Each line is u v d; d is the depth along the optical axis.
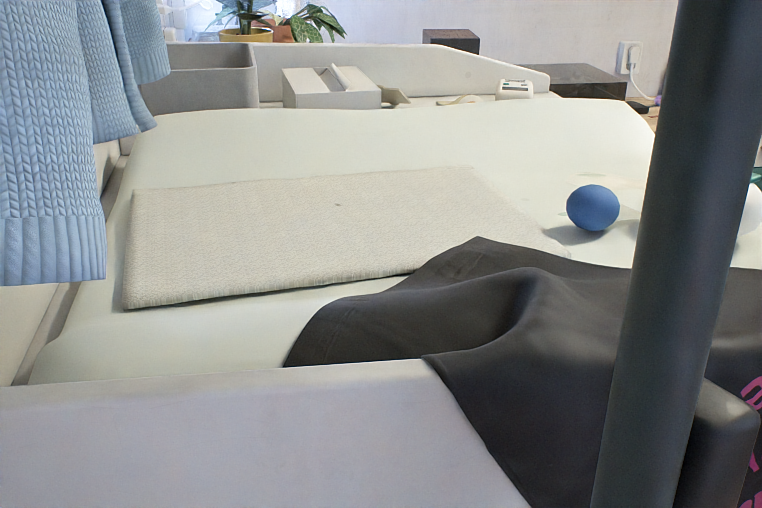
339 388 0.327
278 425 0.329
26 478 0.318
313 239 0.624
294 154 0.804
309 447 0.338
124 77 0.398
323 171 0.790
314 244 0.616
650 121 2.416
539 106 0.893
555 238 0.641
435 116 0.871
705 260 0.167
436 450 0.352
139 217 0.661
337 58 1.177
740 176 0.159
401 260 0.584
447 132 0.852
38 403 0.305
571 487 0.361
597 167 0.824
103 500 0.330
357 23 2.501
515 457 0.352
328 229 0.643
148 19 0.518
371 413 0.336
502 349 0.342
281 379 0.326
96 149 0.783
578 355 0.346
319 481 0.348
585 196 0.629
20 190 0.255
